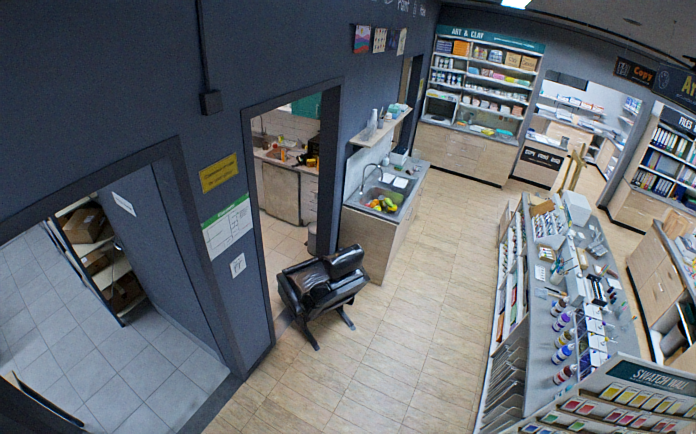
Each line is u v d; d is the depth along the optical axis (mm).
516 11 3549
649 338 2035
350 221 2789
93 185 761
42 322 2319
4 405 553
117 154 811
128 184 1379
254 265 1748
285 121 3818
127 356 2203
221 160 1228
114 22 654
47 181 638
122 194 1506
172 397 1962
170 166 1018
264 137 4037
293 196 3548
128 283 2479
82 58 619
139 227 1602
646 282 2413
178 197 1099
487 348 2350
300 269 2745
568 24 3261
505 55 4097
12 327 2180
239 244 1545
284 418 1906
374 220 2631
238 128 1262
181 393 2000
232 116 1205
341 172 2539
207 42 959
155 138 916
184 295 1766
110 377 2011
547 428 1046
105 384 1950
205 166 1163
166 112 920
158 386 2021
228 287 1572
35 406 740
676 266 1929
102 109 722
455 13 4246
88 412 1717
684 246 1956
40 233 3462
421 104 5052
